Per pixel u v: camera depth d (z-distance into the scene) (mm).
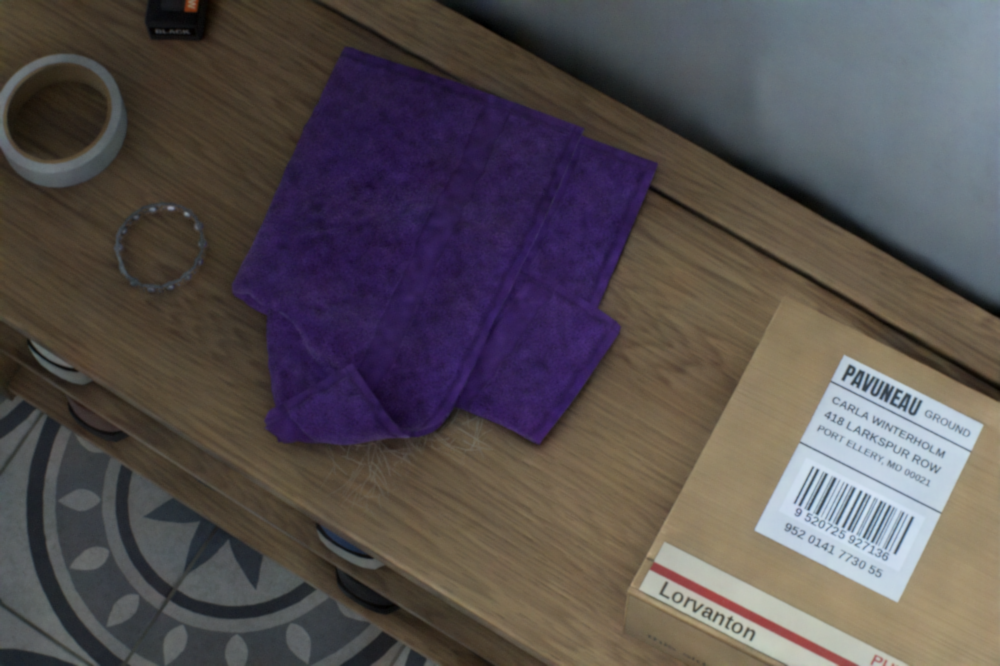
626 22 1553
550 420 1502
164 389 1524
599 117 1591
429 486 1499
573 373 1517
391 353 1511
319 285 1522
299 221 1544
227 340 1535
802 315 1420
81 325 1540
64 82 1605
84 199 1573
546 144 1575
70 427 1963
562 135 1577
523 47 1686
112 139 1564
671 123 1653
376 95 1589
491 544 1485
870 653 1344
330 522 1492
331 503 1495
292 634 1934
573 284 1543
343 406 1486
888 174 1521
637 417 1514
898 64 1384
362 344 1505
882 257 1552
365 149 1575
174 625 1937
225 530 1937
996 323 1535
